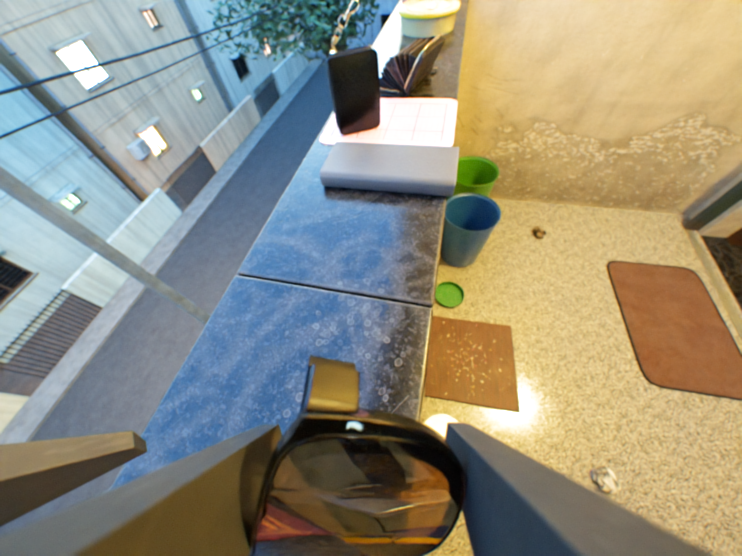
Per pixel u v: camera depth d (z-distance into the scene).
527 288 1.265
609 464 0.881
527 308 1.210
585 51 0.983
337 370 0.064
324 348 0.266
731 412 0.922
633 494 0.834
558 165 1.357
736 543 0.751
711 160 1.172
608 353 1.071
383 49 0.700
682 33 0.885
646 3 0.851
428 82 0.567
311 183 0.414
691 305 1.136
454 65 0.602
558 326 1.151
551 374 1.050
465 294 1.280
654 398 0.970
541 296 1.236
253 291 0.312
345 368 0.071
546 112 1.177
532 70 1.067
